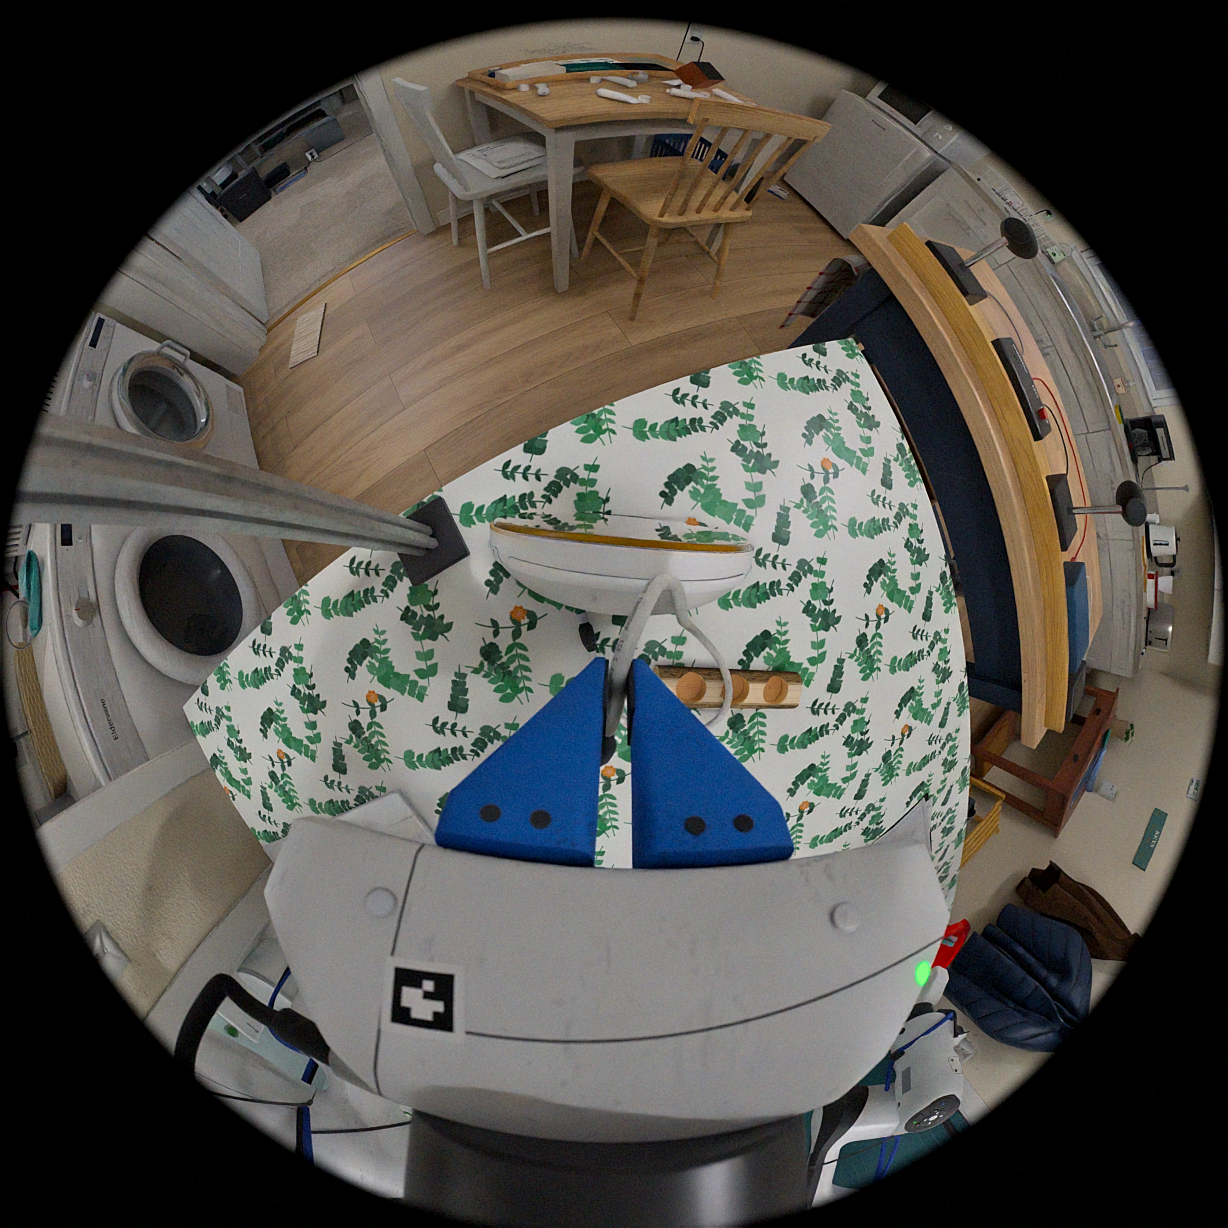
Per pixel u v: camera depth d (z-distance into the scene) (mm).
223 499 76
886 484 348
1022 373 203
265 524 110
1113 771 561
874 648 372
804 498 341
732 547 188
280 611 304
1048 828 741
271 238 682
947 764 418
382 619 318
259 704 312
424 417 1016
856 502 347
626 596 180
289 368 897
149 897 142
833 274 376
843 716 378
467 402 1025
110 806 146
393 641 322
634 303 941
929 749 407
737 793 77
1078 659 270
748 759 372
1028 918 476
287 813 331
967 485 373
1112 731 634
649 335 1044
